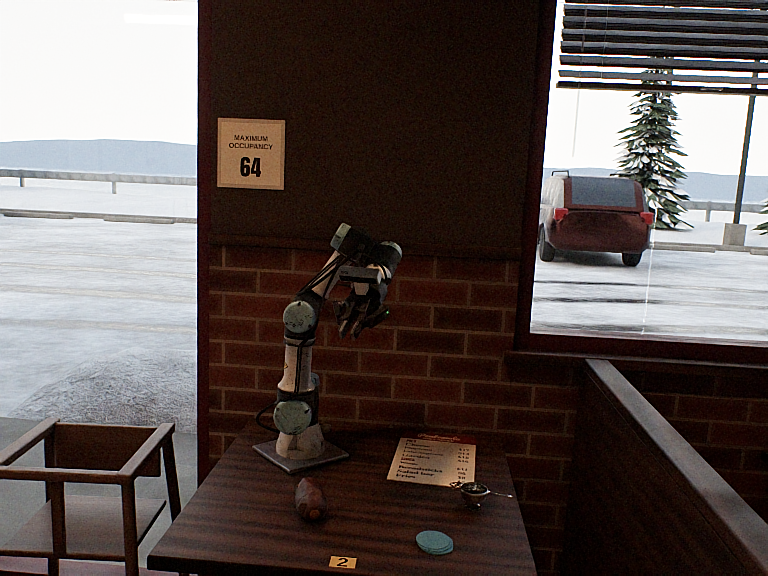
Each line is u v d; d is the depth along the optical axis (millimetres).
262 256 1986
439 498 1573
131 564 1668
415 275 1961
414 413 2030
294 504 1513
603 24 1840
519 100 1873
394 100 1899
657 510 1283
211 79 1927
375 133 1917
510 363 1948
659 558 1257
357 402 2038
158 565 1287
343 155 1934
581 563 1824
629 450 1472
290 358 1590
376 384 2024
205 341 2078
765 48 1842
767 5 1795
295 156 1945
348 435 1929
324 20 1877
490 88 1874
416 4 1852
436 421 2029
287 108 1924
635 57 1876
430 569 1285
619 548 1501
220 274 2005
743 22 1837
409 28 1864
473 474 1702
